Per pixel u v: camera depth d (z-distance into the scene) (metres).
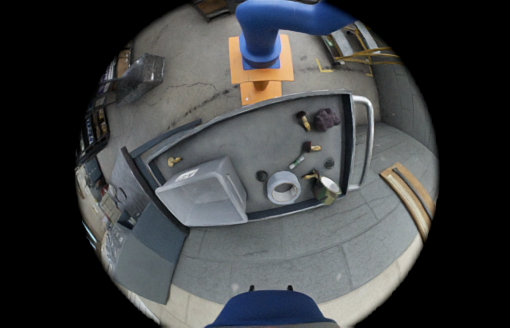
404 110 0.327
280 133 0.316
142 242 0.251
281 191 0.427
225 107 0.977
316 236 0.351
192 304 0.180
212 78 0.811
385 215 0.238
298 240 0.369
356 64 0.544
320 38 0.473
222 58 0.698
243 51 0.209
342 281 0.164
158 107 0.901
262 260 0.346
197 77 0.787
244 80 0.319
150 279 0.169
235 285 0.273
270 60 0.226
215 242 0.472
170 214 0.474
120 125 0.897
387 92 0.476
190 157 0.361
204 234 0.532
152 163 0.357
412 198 0.147
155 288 0.154
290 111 0.281
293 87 0.855
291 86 0.851
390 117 0.628
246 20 0.066
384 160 0.436
